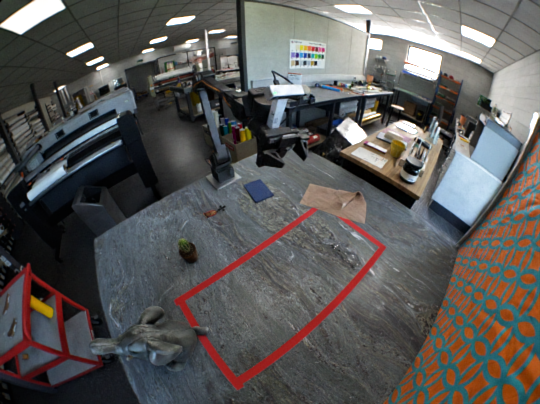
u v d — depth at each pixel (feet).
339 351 1.479
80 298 3.758
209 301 1.882
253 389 1.223
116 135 5.036
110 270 2.007
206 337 1.586
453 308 1.311
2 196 3.388
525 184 0.830
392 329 1.564
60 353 1.243
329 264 2.220
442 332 1.188
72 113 5.793
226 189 3.221
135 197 7.350
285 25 6.378
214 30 16.850
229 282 2.061
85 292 3.965
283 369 1.380
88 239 5.532
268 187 3.248
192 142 10.900
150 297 1.834
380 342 1.484
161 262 2.194
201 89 2.434
